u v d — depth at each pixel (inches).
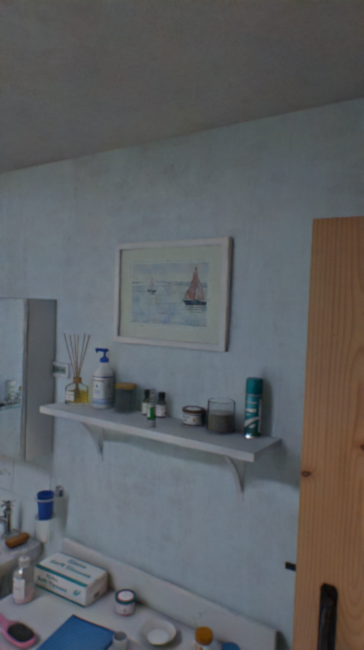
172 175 59.26
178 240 57.84
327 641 40.92
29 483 75.38
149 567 62.30
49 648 52.20
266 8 33.29
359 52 38.46
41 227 73.23
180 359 59.01
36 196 73.78
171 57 40.28
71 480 70.35
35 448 69.57
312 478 41.34
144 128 56.59
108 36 37.47
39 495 69.85
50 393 71.38
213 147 55.90
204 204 56.71
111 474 65.83
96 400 62.66
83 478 68.93
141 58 40.62
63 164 70.26
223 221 55.30
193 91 46.46
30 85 46.44
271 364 52.21
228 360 55.21
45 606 59.92
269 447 49.02
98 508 67.33
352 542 39.88
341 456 40.15
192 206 57.67
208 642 51.68
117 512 65.31
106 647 52.76
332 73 41.99
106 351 63.30
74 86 46.31
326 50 38.34
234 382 54.82
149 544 62.24
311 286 41.04
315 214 49.20
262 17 34.33
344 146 47.45
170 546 60.33
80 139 61.18
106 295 65.84
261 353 52.86
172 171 59.25
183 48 38.81
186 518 58.88
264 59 40.06
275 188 51.63
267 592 52.90
